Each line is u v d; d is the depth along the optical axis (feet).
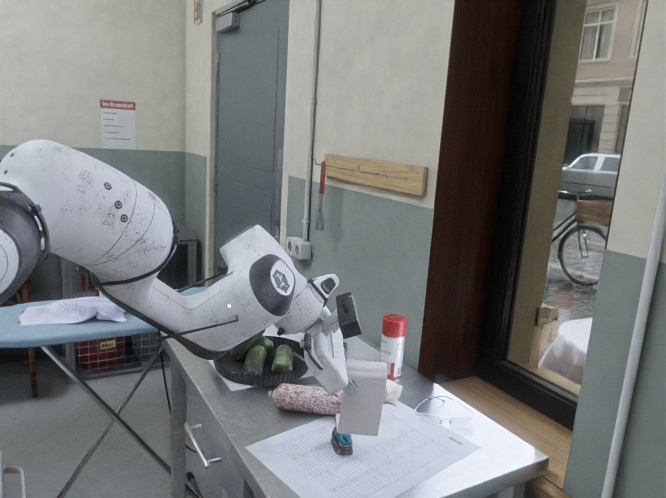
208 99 10.205
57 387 10.131
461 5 4.406
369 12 5.431
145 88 11.191
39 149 1.665
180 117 11.669
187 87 11.434
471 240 5.037
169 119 11.563
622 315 3.267
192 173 11.432
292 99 7.067
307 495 3.224
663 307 3.051
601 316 3.389
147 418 9.276
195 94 10.941
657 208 2.993
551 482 3.794
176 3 11.137
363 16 5.529
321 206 6.109
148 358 11.389
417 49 4.812
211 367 4.853
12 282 1.452
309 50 6.586
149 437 8.720
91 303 5.819
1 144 10.138
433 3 4.596
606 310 3.357
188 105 11.438
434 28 4.602
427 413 4.283
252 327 2.477
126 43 10.832
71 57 10.405
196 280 11.600
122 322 5.799
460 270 5.049
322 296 2.864
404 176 4.979
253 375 4.559
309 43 6.577
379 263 5.510
